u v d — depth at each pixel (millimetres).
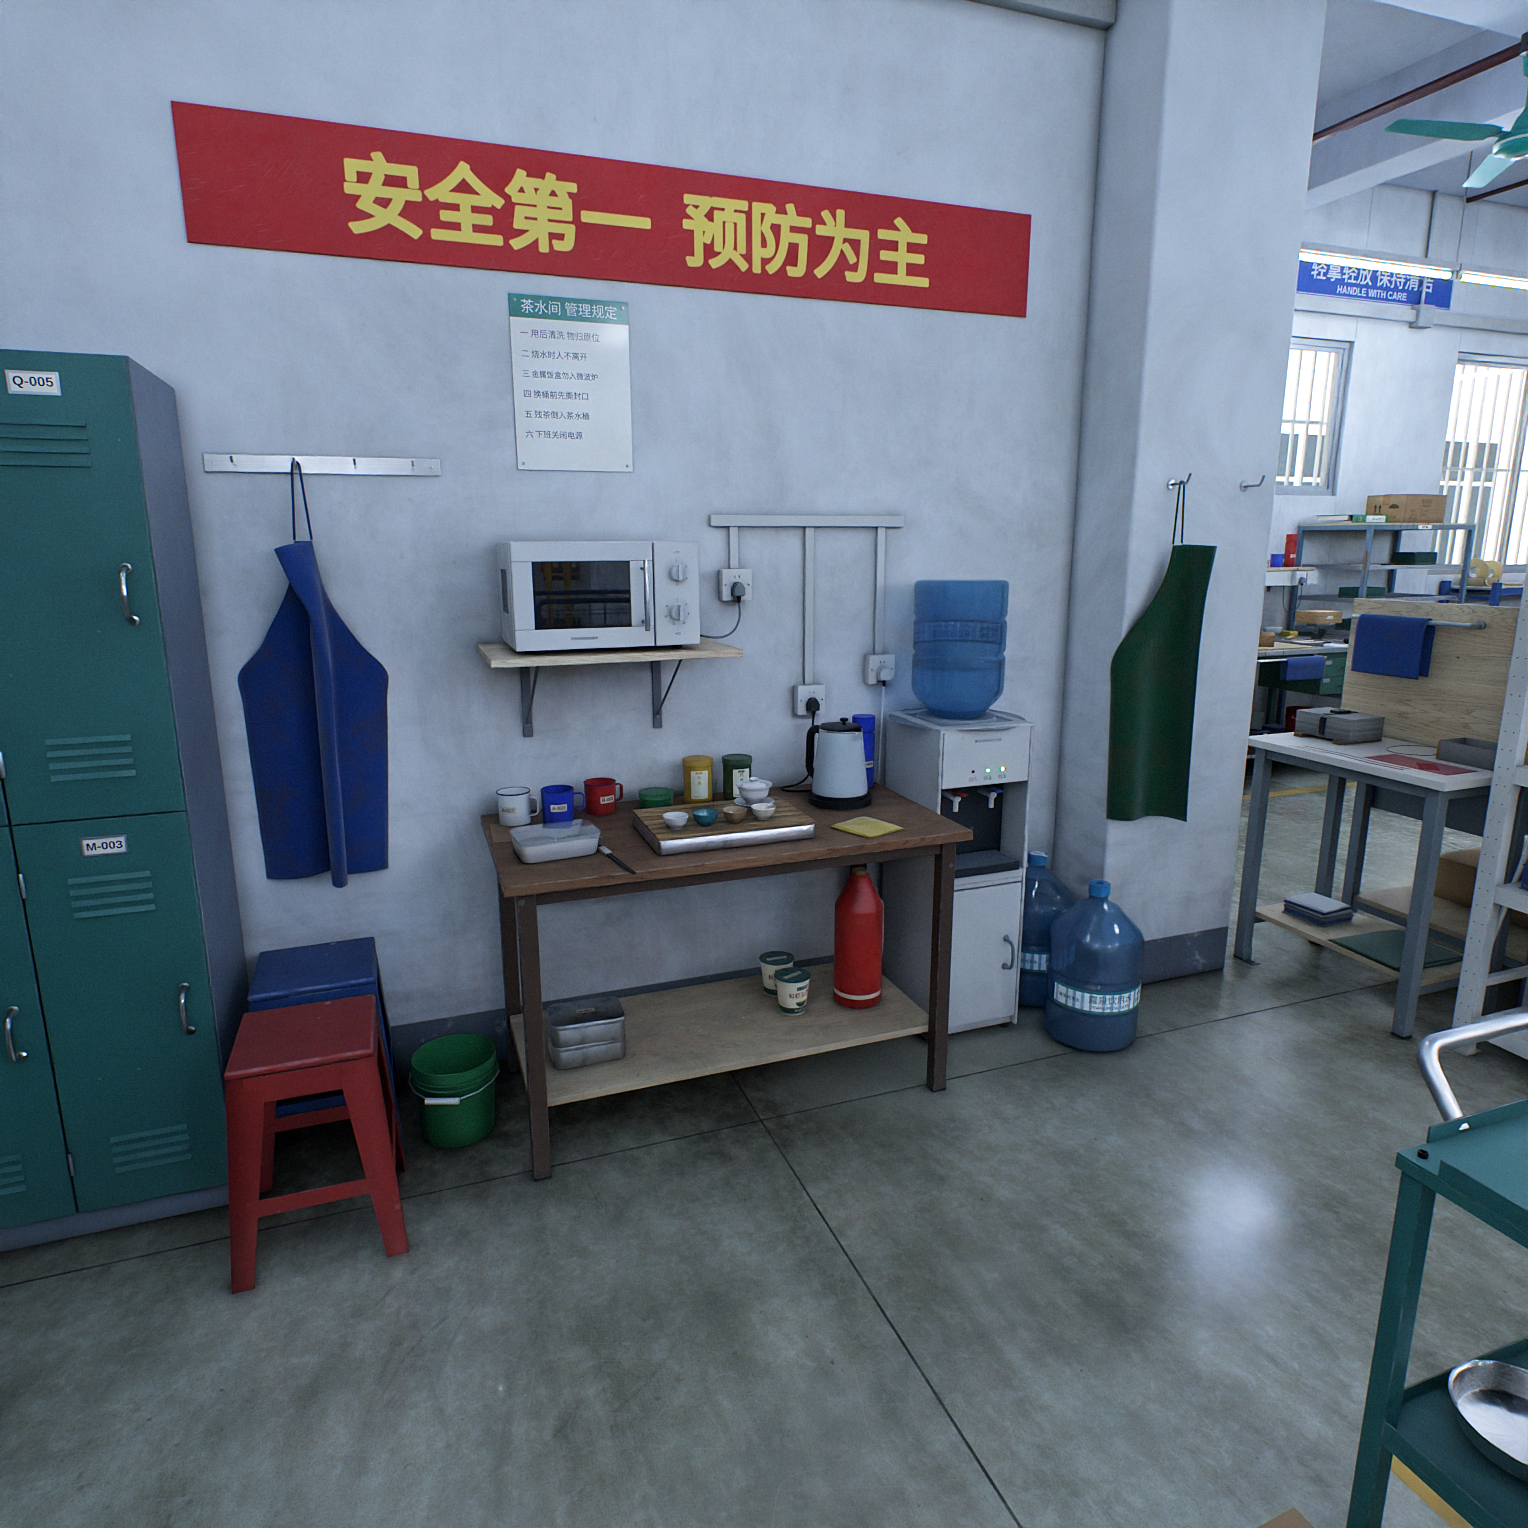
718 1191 2233
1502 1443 1076
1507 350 6992
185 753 2008
